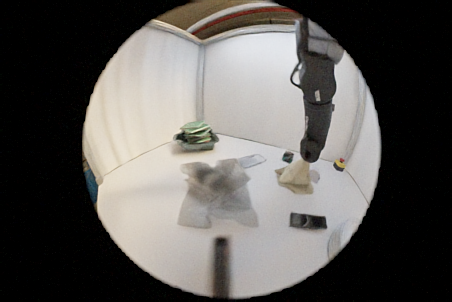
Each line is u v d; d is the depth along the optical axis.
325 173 0.334
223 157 0.471
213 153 0.503
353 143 0.273
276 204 0.231
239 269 0.080
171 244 0.108
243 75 0.534
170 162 0.395
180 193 0.252
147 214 0.152
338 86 0.246
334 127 0.366
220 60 0.548
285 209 0.210
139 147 0.411
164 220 0.158
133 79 0.241
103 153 0.178
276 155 0.510
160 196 0.222
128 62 0.156
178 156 0.451
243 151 0.540
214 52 0.525
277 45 0.327
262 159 0.467
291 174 0.281
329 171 0.343
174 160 0.414
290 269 0.057
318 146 0.155
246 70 0.510
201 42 0.458
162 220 0.155
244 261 0.097
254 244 0.133
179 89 0.564
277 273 0.058
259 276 0.060
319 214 0.161
